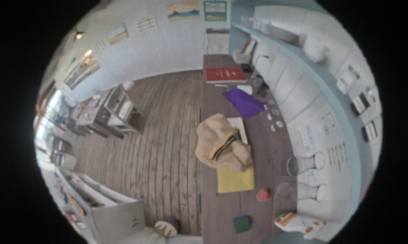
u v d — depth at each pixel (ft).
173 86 6.833
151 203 3.383
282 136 1.680
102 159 4.298
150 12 2.505
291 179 1.279
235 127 1.775
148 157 4.500
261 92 2.020
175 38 4.959
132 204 2.645
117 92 3.090
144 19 2.857
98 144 4.799
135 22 2.819
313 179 0.874
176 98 6.222
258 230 0.887
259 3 0.796
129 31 3.359
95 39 2.306
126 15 1.960
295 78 1.290
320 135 0.895
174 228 2.305
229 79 2.360
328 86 0.337
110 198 2.866
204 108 2.022
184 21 3.763
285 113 1.784
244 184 1.320
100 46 3.215
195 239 2.302
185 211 3.287
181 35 4.795
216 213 1.137
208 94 2.204
